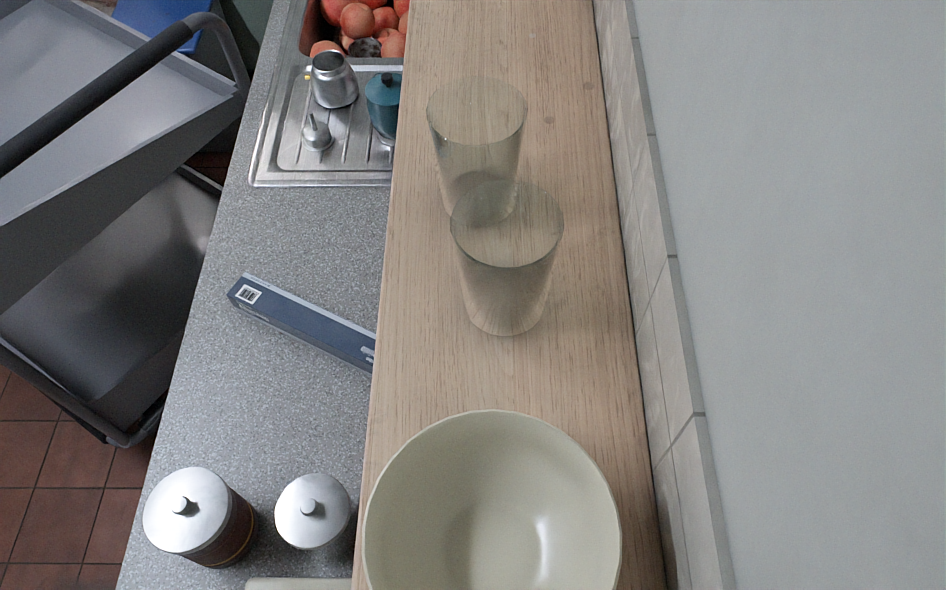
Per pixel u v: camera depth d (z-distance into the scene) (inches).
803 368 9.16
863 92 7.68
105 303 75.11
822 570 8.64
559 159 22.25
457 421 15.17
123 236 79.98
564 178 21.82
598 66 24.61
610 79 22.72
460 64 24.76
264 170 48.33
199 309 42.41
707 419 13.24
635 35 19.44
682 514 14.18
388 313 19.25
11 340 72.78
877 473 7.40
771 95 10.20
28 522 70.43
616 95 21.63
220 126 58.32
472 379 18.14
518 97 23.81
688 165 14.50
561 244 20.45
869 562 7.56
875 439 7.44
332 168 48.68
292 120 51.28
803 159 9.15
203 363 40.42
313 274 43.69
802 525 9.19
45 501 71.56
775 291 10.06
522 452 15.85
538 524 15.85
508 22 25.98
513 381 18.10
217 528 30.30
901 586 6.97
